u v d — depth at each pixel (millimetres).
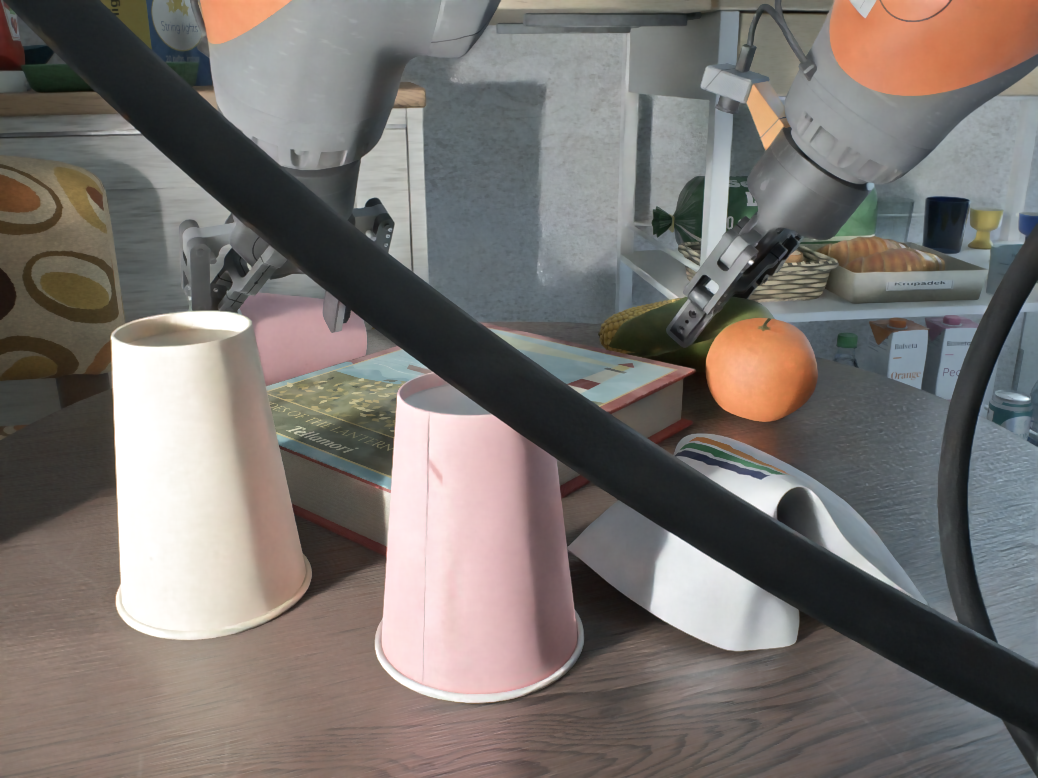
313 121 487
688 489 57
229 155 56
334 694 365
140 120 56
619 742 338
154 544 393
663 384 593
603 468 57
